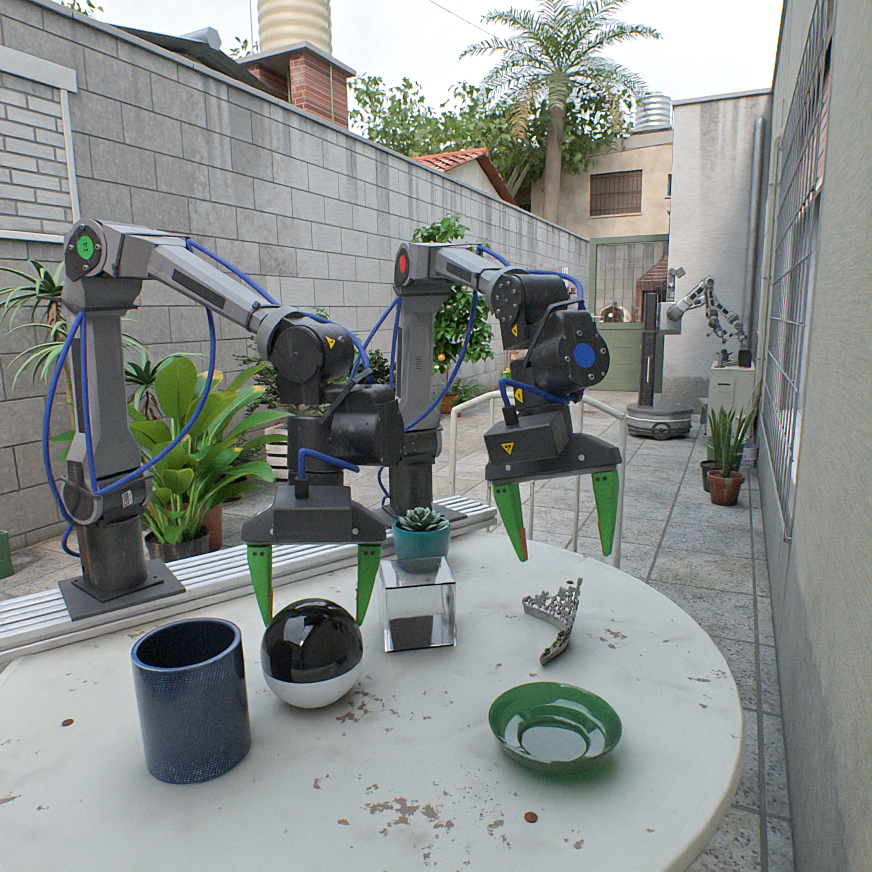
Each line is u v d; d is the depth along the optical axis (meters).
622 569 2.674
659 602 0.786
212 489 2.657
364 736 0.545
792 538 1.822
